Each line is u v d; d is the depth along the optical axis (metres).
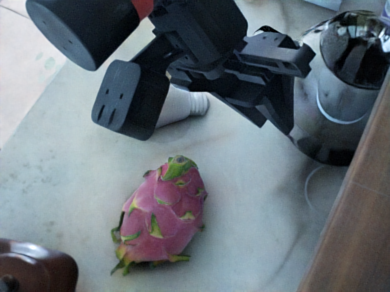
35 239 0.609
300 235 0.628
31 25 1.843
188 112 0.670
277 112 0.476
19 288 0.512
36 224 0.617
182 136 0.680
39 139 0.667
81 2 0.354
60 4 0.351
